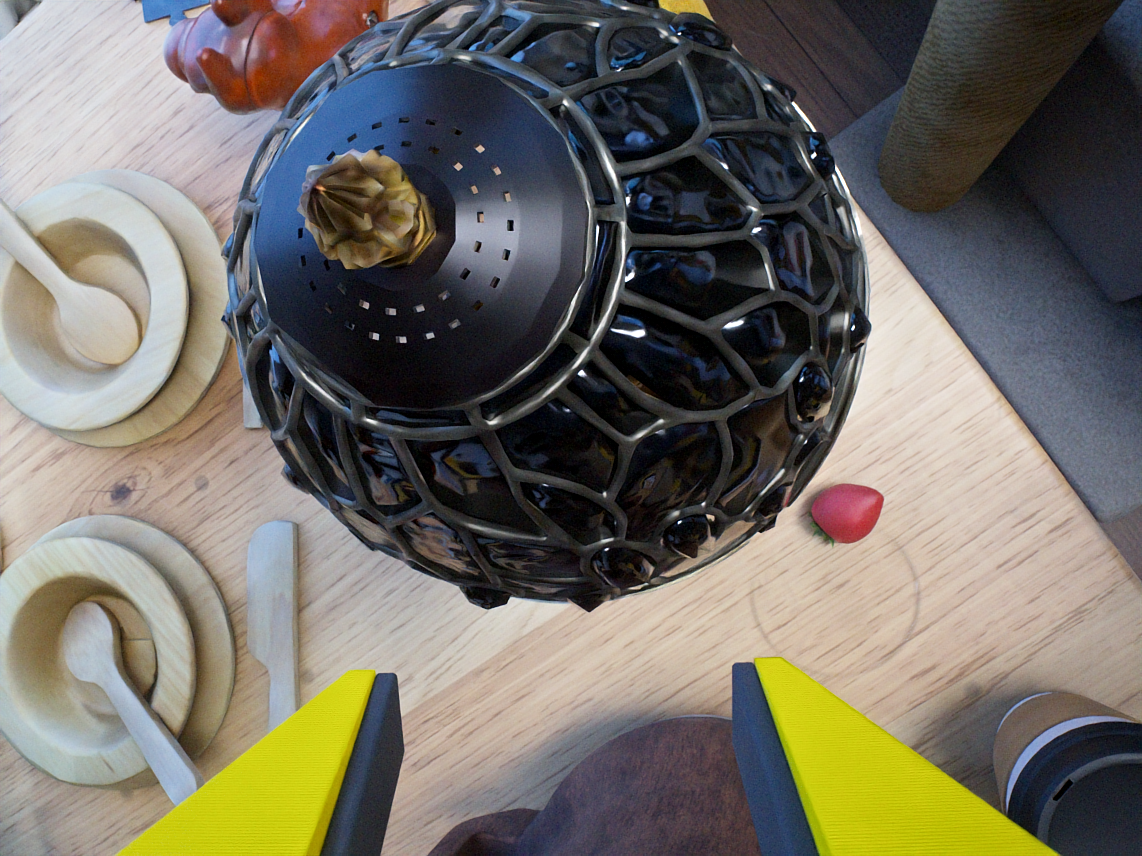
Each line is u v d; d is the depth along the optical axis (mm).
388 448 191
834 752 82
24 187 569
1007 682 439
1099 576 430
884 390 454
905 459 451
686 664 474
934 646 447
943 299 1098
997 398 442
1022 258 1077
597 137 176
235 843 76
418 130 169
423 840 504
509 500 199
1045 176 987
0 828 567
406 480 198
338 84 189
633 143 183
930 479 448
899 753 81
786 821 77
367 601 513
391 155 169
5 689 526
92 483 554
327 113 178
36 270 523
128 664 531
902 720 449
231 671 519
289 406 201
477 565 228
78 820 554
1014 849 69
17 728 523
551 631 490
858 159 1122
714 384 197
